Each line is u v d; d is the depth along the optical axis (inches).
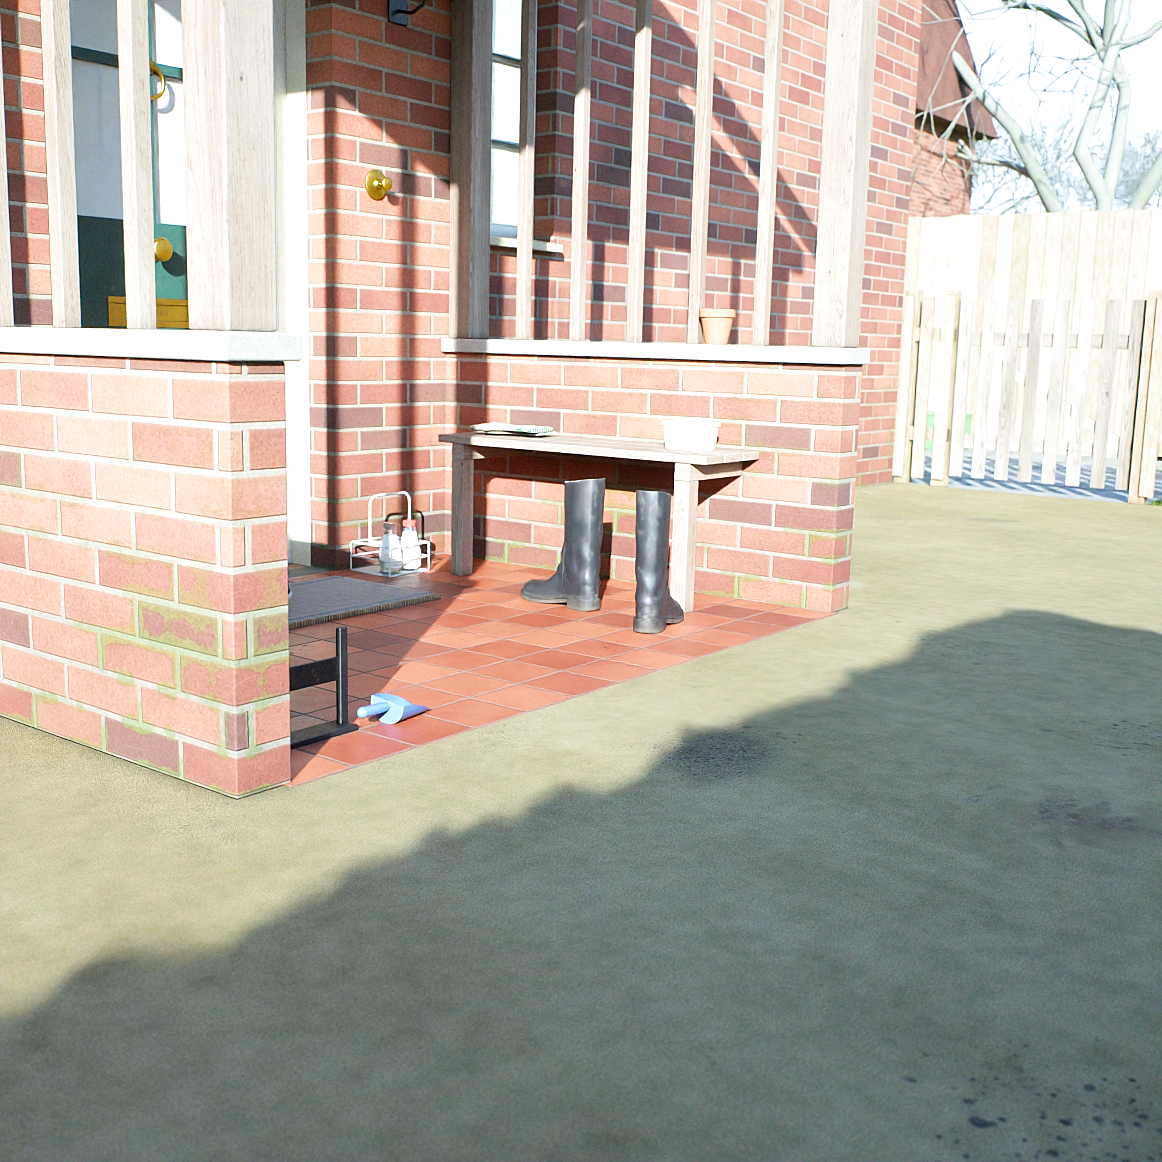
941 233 411.21
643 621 135.25
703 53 151.26
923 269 416.21
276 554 84.45
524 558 175.06
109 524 89.20
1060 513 248.06
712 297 230.15
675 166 216.39
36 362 92.18
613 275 206.80
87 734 94.13
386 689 111.79
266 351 81.06
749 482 152.91
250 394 81.24
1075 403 274.14
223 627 83.00
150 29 148.90
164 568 86.02
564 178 194.40
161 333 82.17
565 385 167.35
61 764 90.40
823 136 142.21
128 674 90.05
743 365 151.46
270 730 85.89
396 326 171.36
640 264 160.71
